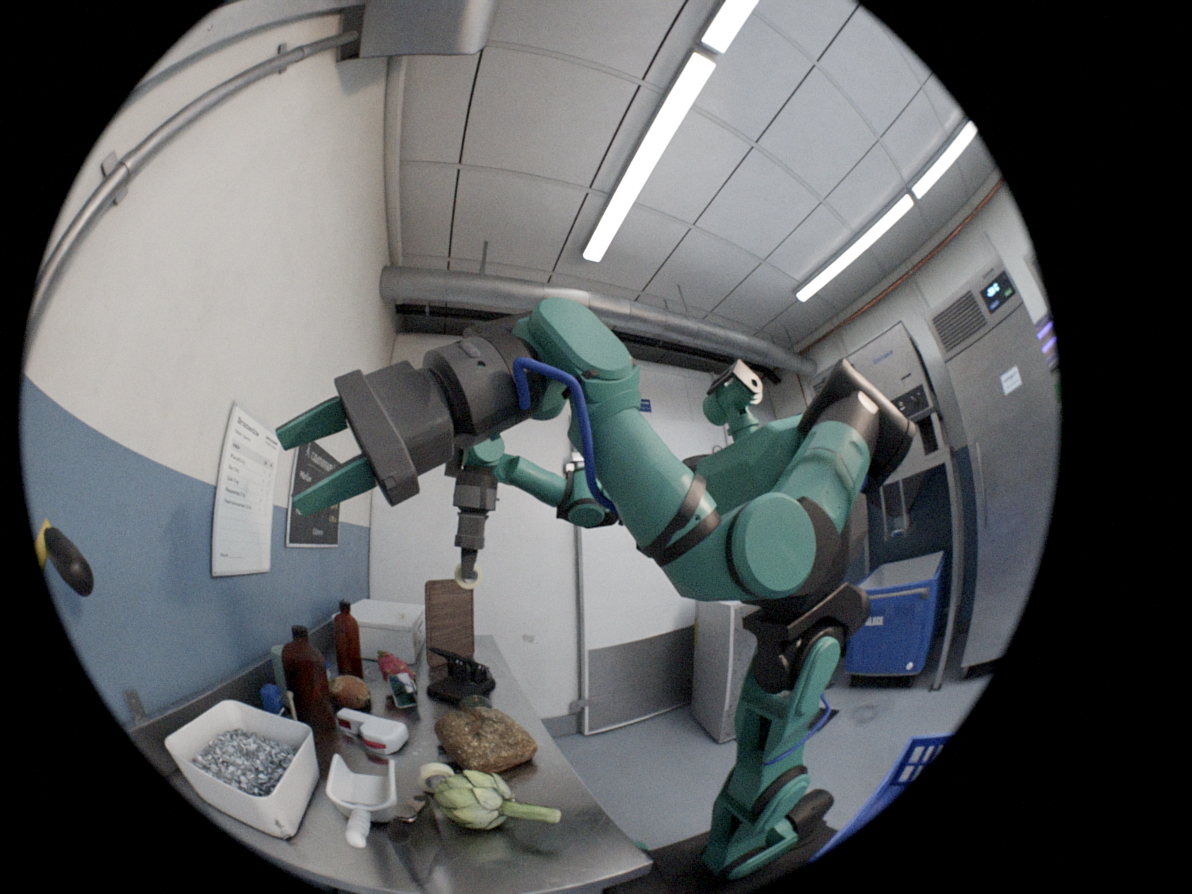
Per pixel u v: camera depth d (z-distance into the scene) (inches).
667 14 17.14
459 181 48.13
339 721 13.25
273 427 23.09
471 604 37.42
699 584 8.01
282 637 19.64
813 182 38.60
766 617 15.92
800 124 28.08
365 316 48.90
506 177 48.21
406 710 18.54
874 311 61.17
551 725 51.91
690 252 63.95
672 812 20.08
